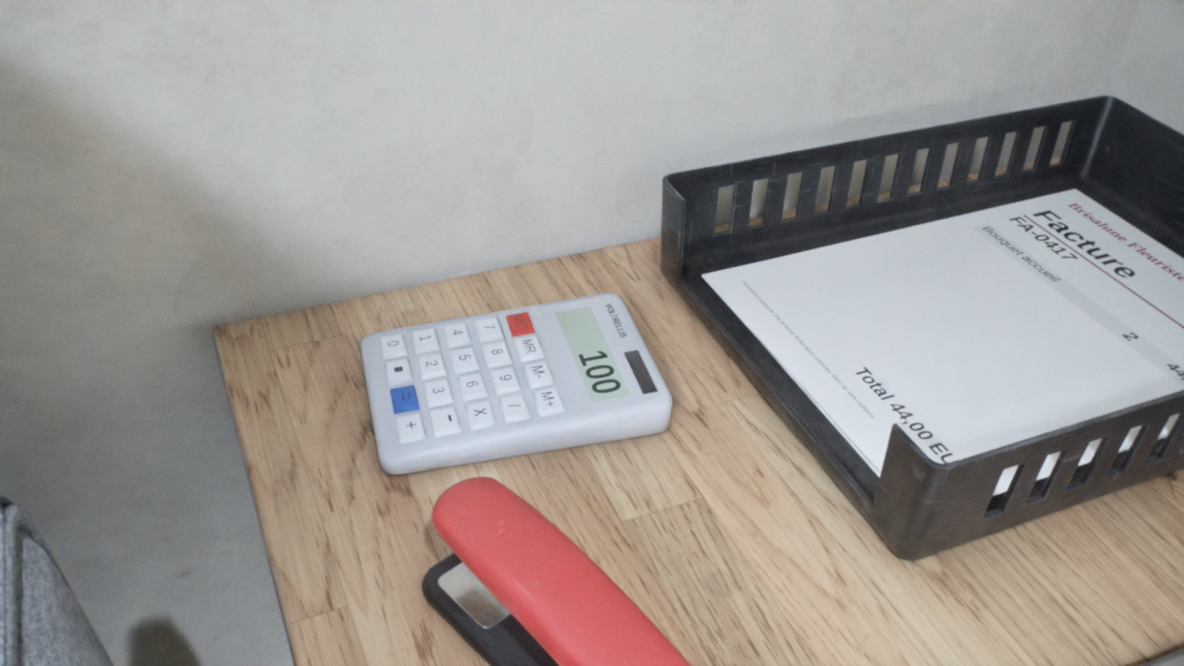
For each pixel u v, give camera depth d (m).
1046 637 0.449
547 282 0.639
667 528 0.489
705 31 0.630
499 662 0.420
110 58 0.506
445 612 0.439
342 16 0.539
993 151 0.712
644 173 0.673
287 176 0.577
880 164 0.677
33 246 0.544
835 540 0.487
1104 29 0.764
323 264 0.618
